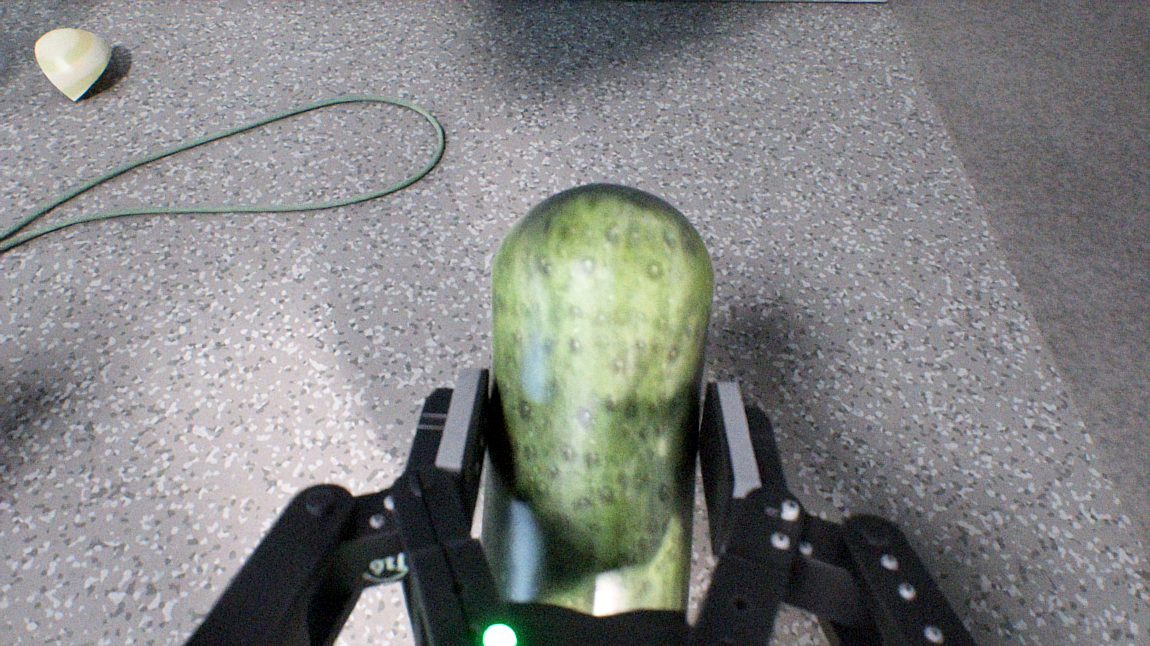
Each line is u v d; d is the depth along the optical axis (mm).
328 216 399
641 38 497
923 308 377
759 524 160
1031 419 343
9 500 306
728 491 172
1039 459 331
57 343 349
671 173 426
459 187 414
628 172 425
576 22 505
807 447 331
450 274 379
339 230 394
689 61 485
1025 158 442
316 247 387
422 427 186
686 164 431
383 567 164
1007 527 313
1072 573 303
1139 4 537
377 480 316
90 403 332
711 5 521
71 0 499
